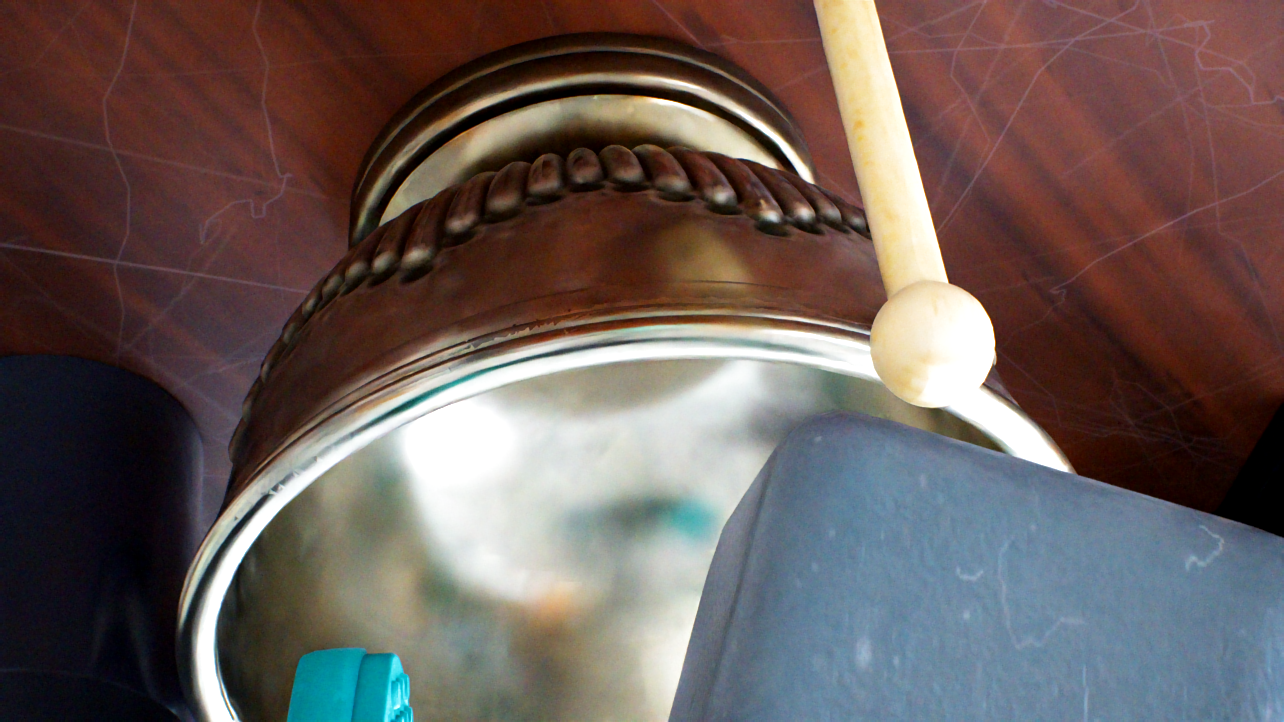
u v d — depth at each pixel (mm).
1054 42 349
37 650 335
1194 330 401
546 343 265
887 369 233
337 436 271
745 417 364
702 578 370
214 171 348
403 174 338
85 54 329
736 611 95
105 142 342
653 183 294
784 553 94
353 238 348
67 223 353
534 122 331
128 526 357
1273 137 368
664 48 336
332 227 360
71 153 343
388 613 355
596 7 334
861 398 353
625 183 294
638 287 274
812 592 93
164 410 379
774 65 346
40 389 367
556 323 269
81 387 369
